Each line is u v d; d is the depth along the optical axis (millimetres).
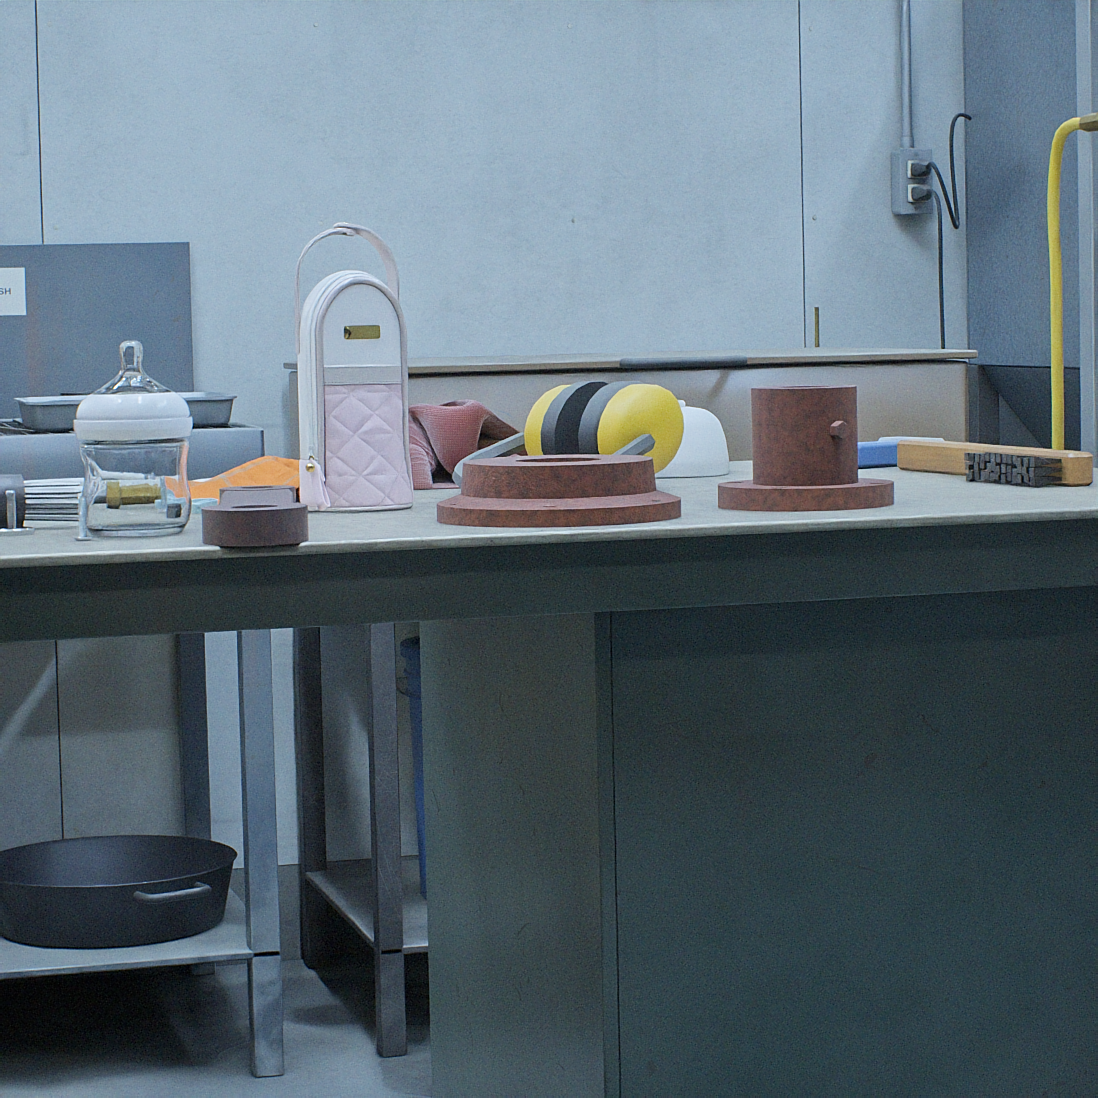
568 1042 2024
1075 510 1915
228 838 4294
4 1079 3673
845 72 4508
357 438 2022
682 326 4454
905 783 1988
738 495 1959
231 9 4224
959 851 2003
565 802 2007
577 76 4382
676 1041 1951
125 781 4244
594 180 4400
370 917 3929
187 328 4216
